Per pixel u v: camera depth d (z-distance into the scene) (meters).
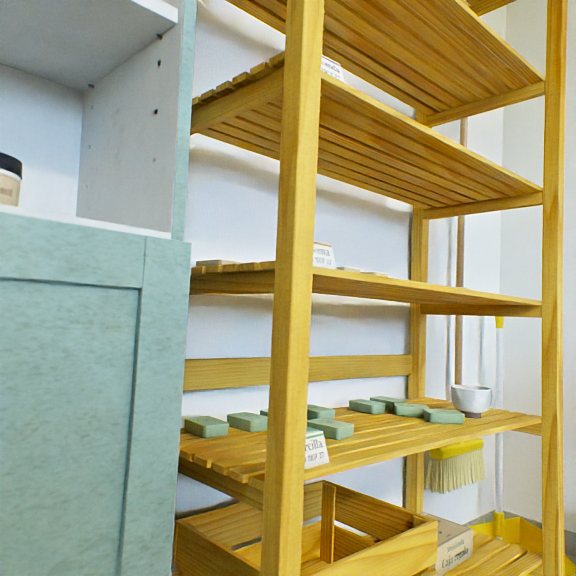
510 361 1.888
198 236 1.022
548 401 1.209
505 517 1.849
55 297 0.507
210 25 1.055
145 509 0.559
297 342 0.625
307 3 0.649
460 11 1.016
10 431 0.478
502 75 1.261
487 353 1.862
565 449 1.736
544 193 1.253
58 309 0.509
